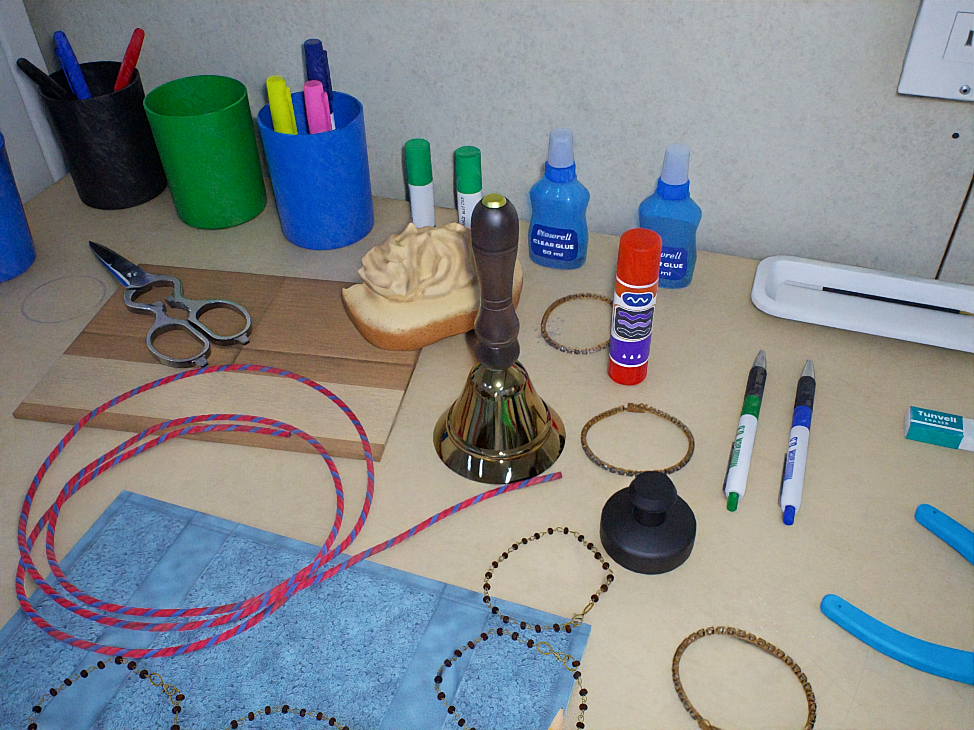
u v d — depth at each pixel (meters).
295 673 0.415
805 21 0.568
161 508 0.493
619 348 0.551
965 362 0.577
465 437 0.510
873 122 0.593
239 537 0.476
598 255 0.681
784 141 0.622
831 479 0.504
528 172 0.708
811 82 0.590
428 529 0.483
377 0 0.659
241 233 0.716
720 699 0.405
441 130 0.711
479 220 0.429
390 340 0.578
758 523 0.481
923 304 0.614
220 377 0.576
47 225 0.732
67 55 0.658
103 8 0.748
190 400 0.560
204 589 0.451
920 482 0.501
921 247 0.636
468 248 0.599
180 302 0.628
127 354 0.596
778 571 0.457
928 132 0.585
